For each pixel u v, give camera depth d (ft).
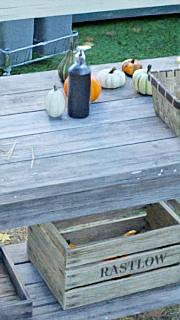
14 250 9.486
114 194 7.637
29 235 9.207
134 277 8.678
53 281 8.708
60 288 8.542
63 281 8.428
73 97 8.078
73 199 7.517
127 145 7.688
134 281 8.702
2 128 7.989
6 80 8.994
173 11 18.870
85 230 9.511
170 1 6.832
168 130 7.959
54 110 8.094
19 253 9.434
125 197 7.691
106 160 7.438
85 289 8.510
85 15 18.233
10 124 8.064
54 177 7.174
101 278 8.521
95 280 8.504
